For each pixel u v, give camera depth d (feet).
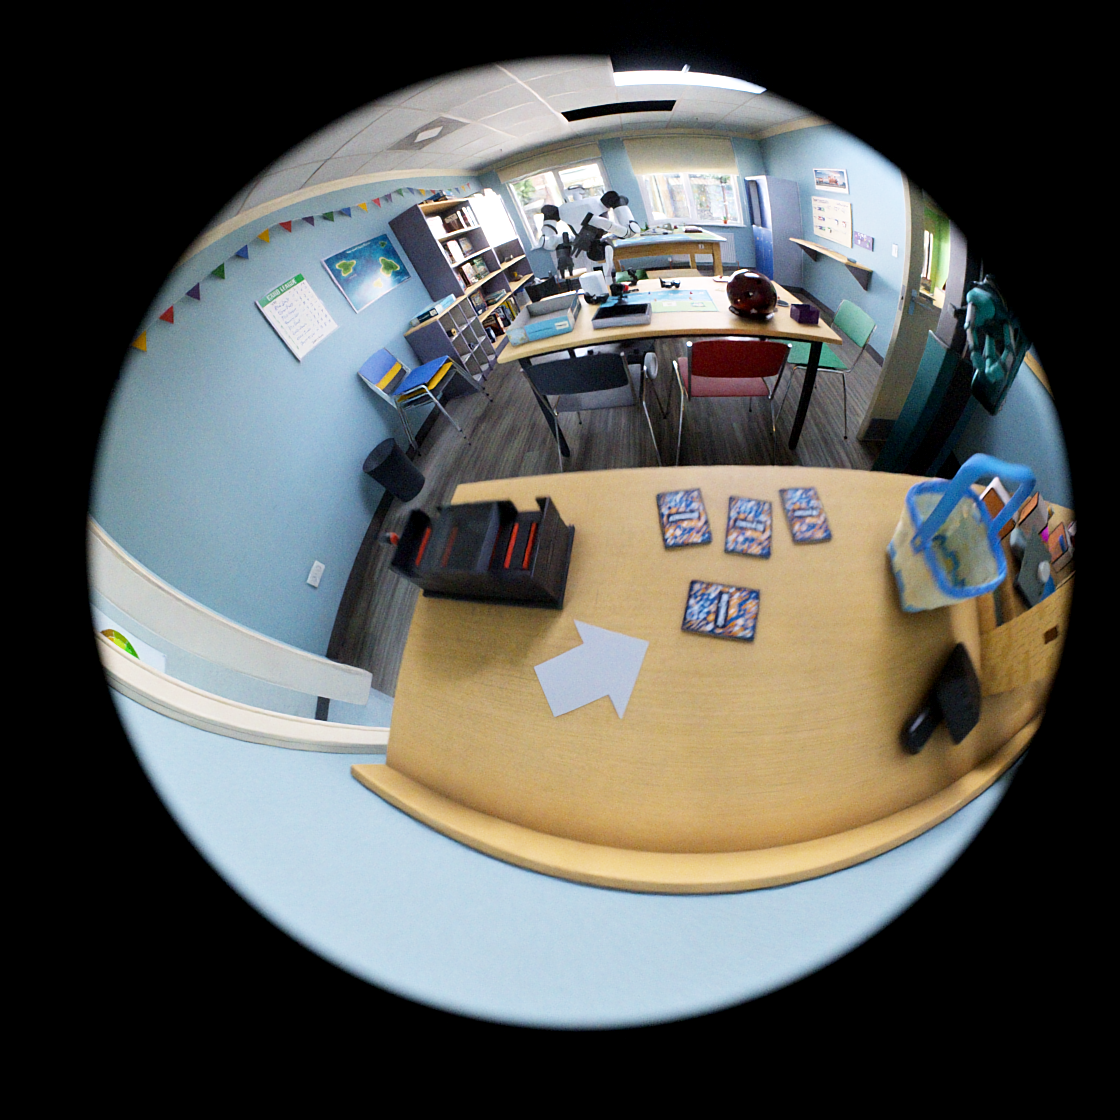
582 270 7.257
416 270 6.104
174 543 1.714
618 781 0.889
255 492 3.433
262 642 2.674
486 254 8.106
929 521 0.569
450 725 1.139
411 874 0.403
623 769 0.909
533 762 0.993
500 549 1.247
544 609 1.306
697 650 1.059
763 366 2.876
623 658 1.118
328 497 5.183
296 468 4.317
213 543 2.563
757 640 1.006
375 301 5.217
